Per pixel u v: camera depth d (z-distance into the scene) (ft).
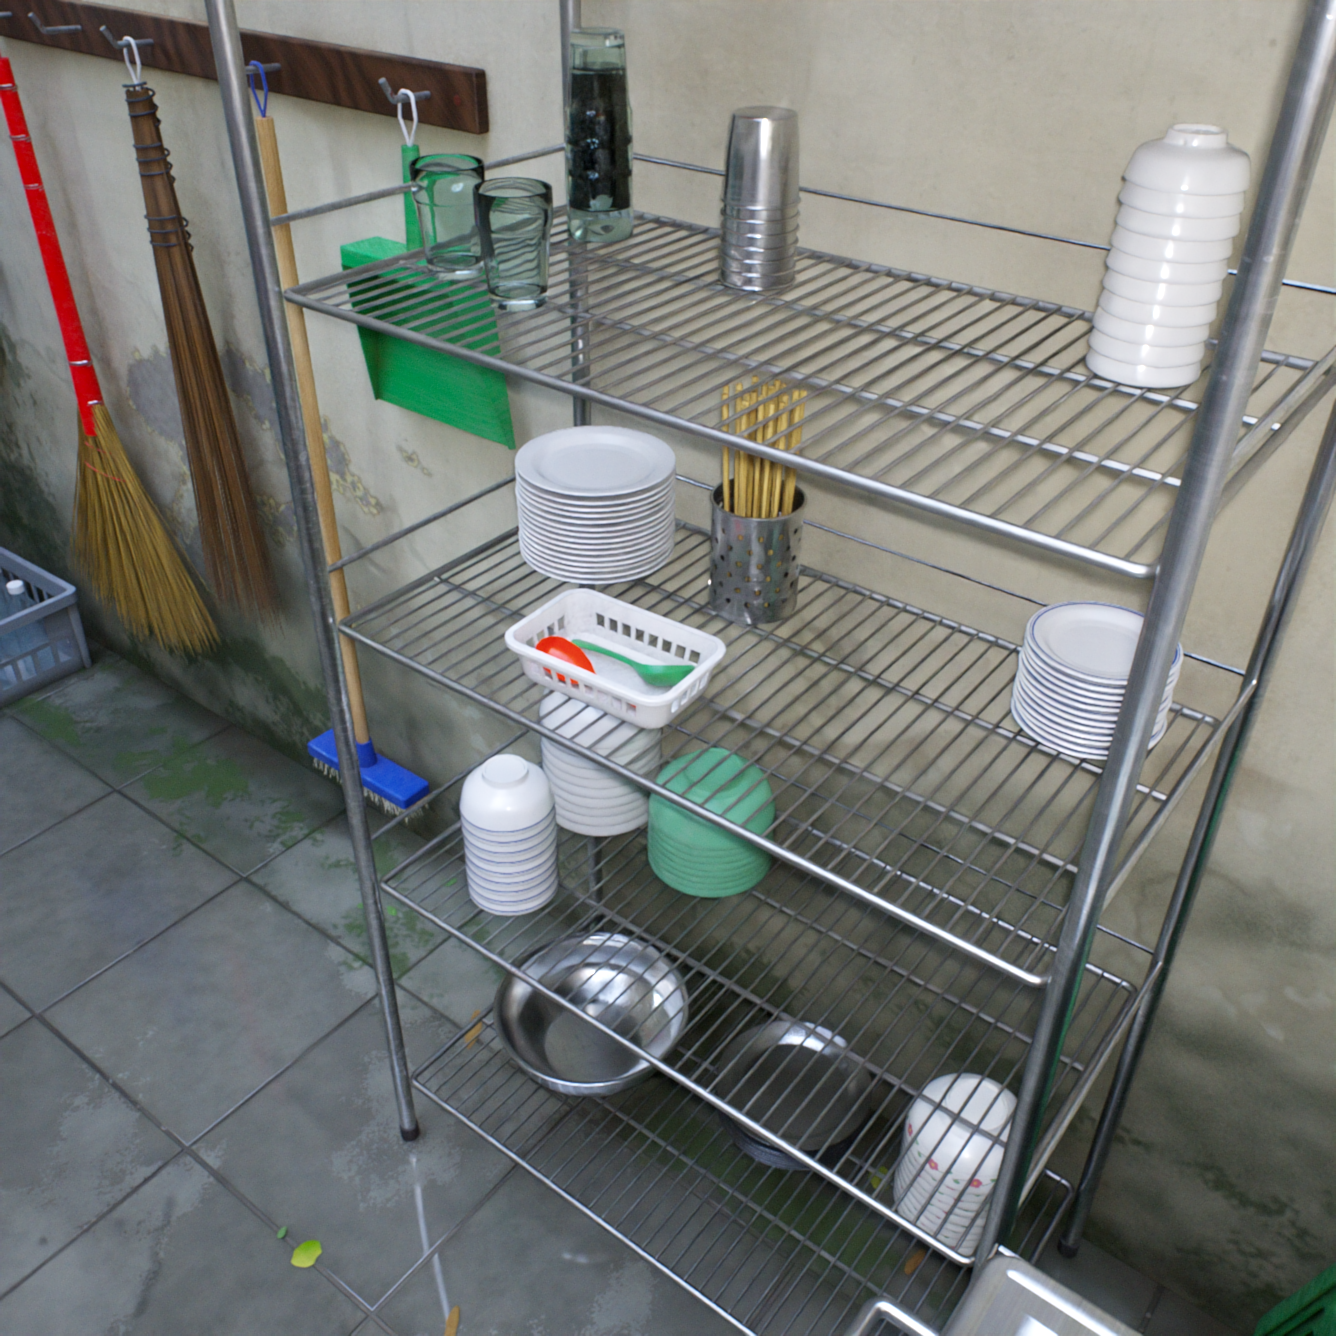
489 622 6.464
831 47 3.990
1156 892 4.667
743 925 6.290
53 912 7.355
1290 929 4.392
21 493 9.291
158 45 5.913
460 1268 5.612
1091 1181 5.366
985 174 3.868
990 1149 4.188
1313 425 3.613
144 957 7.079
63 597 8.969
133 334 7.341
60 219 7.266
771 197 3.710
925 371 3.341
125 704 9.027
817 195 4.248
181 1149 6.086
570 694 4.086
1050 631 3.923
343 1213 5.821
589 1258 5.656
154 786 8.283
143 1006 6.795
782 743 5.535
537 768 4.926
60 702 9.037
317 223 5.895
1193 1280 5.452
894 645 4.905
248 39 5.518
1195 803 4.399
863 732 5.210
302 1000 6.838
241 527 7.095
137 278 7.048
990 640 4.457
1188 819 4.444
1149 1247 5.528
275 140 5.549
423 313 5.490
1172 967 4.776
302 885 7.555
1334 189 3.324
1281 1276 5.136
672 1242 5.723
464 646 6.697
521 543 4.749
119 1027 6.680
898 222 4.112
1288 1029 4.582
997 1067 5.610
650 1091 6.385
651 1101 6.336
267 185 5.636
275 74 5.511
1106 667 3.777
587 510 4.449
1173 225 3.037
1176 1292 5.550
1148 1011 4.762
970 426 3.098
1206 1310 5.485
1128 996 4.740
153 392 7.489
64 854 7.753
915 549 4.643
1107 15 3.470
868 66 3.943
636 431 4.865
